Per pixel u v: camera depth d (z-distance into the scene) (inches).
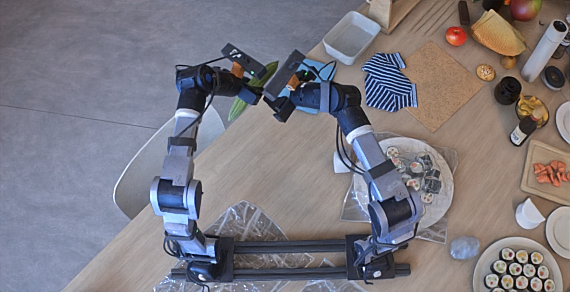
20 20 108.53
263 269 50.53
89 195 87.73
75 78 99.79
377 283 50.84
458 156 57.22
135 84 98.53
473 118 59.49
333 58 63.81
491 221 53.49
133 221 54.39
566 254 50.72
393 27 65.00
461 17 65.82
